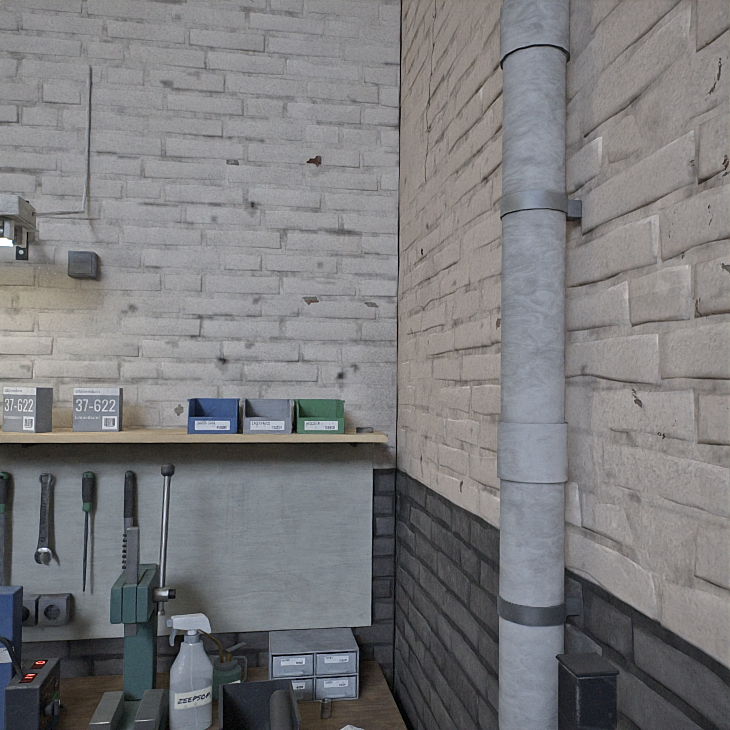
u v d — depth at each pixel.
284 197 1.892
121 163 1.824
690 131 0.636
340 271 1.915
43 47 1.797
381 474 1.920
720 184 0.594
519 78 0.815
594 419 0.803
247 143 1.881
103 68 1.823
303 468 1.864
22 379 1.773
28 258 1.779
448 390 1.417
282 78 1.902
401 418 1.875
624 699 0.731
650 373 0.690
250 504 1.839
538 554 0.791
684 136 0.642
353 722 1.541
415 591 1.677
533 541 0.792
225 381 1.857
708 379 0.609
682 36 0.648
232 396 1.856
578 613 0.826
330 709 1.564
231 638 1.840
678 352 0.646
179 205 1.847
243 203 1.874
